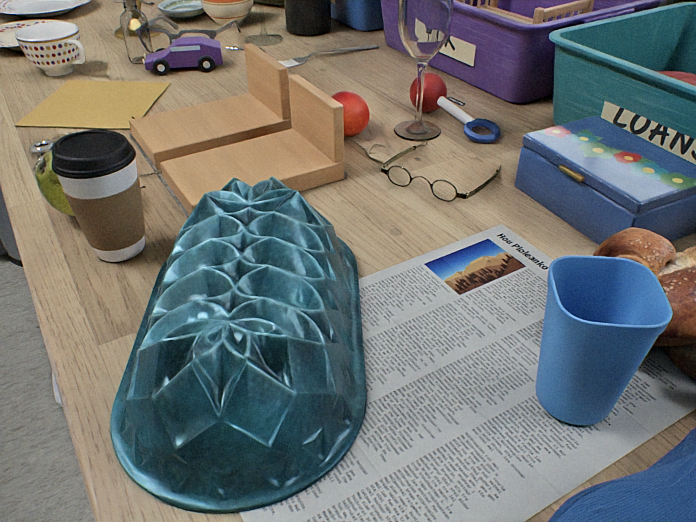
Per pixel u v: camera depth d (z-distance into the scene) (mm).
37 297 510
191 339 364
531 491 364
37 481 1338
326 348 394
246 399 348
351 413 403
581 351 351
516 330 473
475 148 719
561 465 378
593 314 405
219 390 355
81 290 516
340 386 396
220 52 918
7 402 1514
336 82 888
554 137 605
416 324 479
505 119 783
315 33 1056
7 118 796
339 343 419
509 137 741
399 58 967
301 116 681
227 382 354
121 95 849
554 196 596
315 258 461
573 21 756
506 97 819
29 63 961
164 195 639
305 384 368
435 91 768
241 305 388
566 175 574
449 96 844
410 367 443
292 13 1042
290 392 358
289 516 352
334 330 420
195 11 1120
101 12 1187
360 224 593
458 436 395
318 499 361
